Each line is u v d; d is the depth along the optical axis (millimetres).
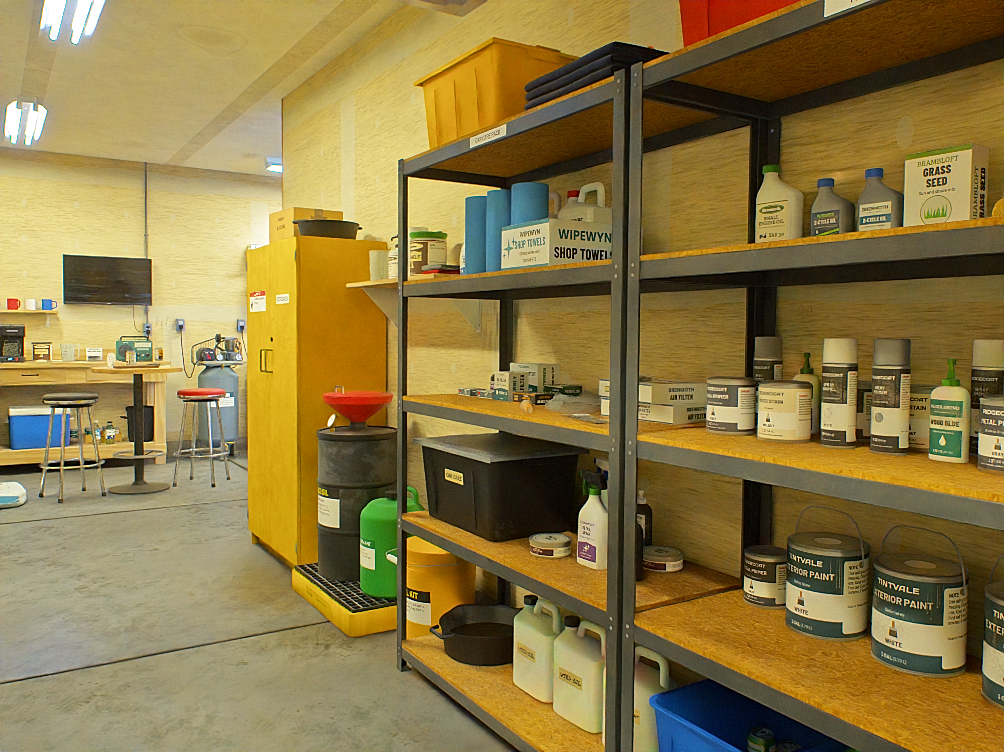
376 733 2461
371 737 2437
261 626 3340
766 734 1961
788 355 2056
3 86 5245
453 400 2710
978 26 1537
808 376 1886
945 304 1718
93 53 4601
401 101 3922
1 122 6166
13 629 3284
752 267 1553
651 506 2490
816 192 1979
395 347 4025
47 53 4603
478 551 2443
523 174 2986
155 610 3520
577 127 2320
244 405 8179
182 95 5413
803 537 1837
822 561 1734
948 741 1310
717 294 2251
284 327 3996
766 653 1665
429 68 3672
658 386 2053
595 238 2248
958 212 1561
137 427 6112
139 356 7389
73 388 7361
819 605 1740
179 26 4179
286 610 3533
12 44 4465
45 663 2954
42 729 2469
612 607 1914
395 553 3343
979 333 1660
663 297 2430
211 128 6292
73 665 2939
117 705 2630
